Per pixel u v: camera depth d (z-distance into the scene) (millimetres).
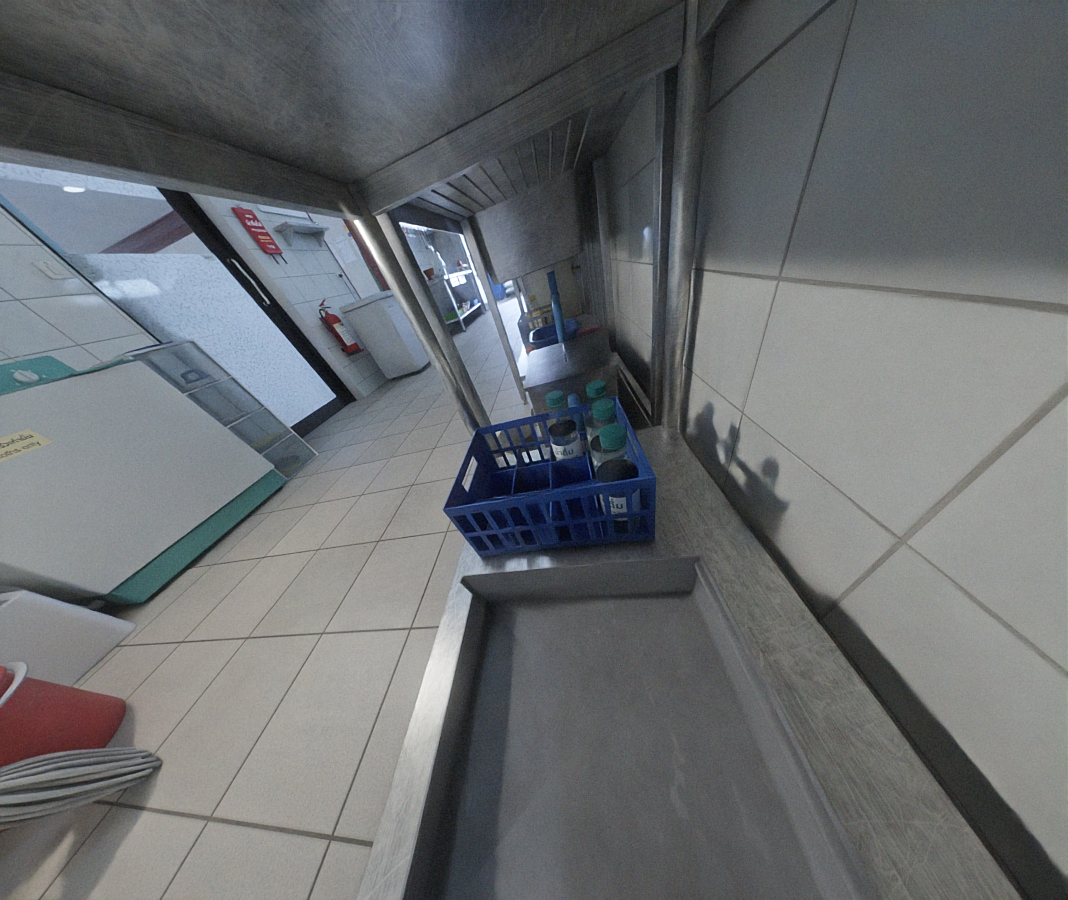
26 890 518
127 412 1124
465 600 485
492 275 1192
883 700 303
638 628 371
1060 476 160
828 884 204
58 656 865
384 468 1430
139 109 216
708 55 338
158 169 223
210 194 265
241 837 483
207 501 1288
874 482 261
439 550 857
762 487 428
